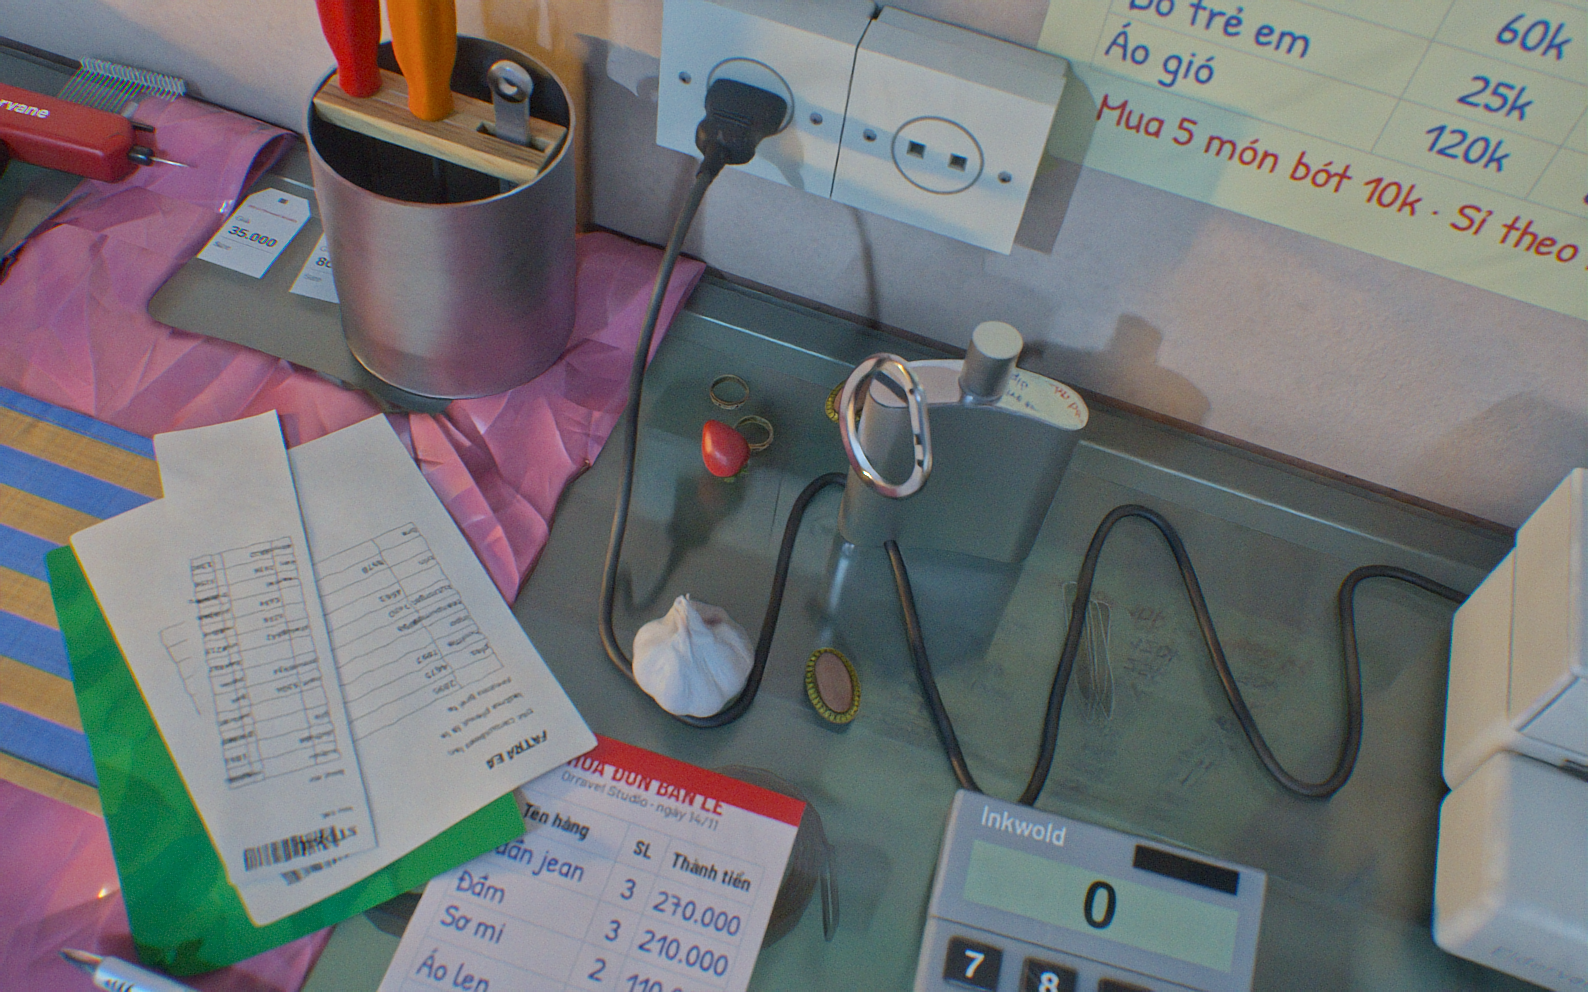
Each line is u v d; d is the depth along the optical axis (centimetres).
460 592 66.2
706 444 70.4
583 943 57.2
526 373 73.5
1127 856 59.9
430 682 63.3
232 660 62.9
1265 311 70.3
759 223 76.7
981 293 75.4
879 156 66.1
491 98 72.1
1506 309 65.8
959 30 63.7
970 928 58.5
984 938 58.3
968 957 57.6
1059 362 77.3
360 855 58.6
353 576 66.0
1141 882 59.5
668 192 77.2
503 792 60.1
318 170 64.4
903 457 64.9
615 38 70.6
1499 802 59.4
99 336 72.8
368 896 57.7
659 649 61.6
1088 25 61.9
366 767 60.7
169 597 64.4
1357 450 75.1
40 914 56.2
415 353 70.2
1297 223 65.9
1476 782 61.5
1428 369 69.8
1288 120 62.2
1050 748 64.6
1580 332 65.5
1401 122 60.6
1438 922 60.5
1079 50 62.9
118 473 68.0
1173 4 59.9
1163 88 63.0
